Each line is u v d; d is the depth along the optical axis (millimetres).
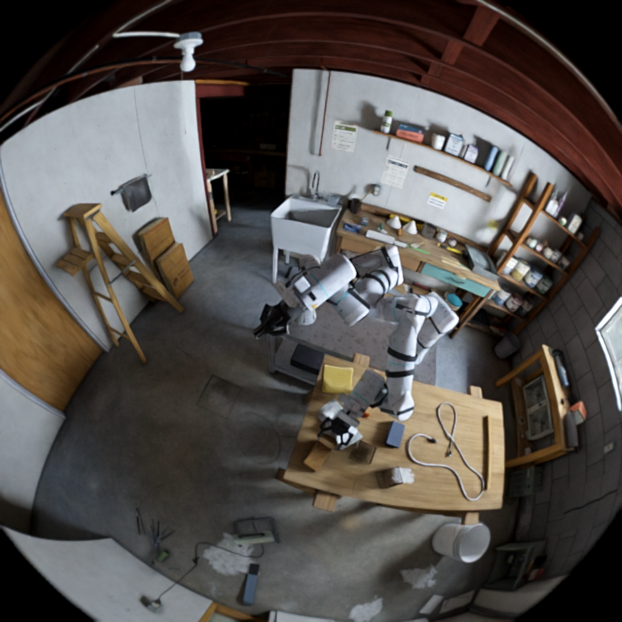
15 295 759
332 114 1537
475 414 988
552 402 1083
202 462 1354
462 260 1791
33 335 969
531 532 690
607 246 766
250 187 4527
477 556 672
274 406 1702
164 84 1174
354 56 775
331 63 1050
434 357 1318
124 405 1504
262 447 1488
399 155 1638
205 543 972
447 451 866
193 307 2255
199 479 1270
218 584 768
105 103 809
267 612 650
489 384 1927
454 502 699
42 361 1070
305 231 1904
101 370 1652
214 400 1685
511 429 1587
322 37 536
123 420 1423
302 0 243
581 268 1164
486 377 1982
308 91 1418
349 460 847
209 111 3702
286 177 2129
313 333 1364
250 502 1221
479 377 1980
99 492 987
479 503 674
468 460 828
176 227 2289
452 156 1337
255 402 1707
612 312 739
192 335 2037
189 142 1893
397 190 1888
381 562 953
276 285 642
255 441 1511
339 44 729
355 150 1735
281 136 3905
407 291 2425
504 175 1268
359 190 2017
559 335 1405
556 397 1050
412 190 1833
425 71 716
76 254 1057
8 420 605
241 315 2246
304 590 810
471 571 740
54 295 1131
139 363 1773
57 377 1234
